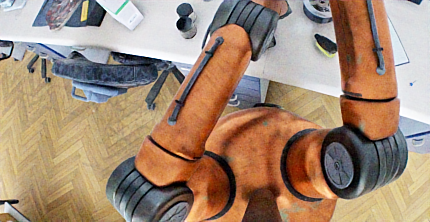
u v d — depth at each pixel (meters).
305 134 0.476
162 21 0.961
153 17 0.974
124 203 0.347
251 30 0.365
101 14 1.009
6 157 2.213
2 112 2.345
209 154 0.529
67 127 2.077
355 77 0.298
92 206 1.896
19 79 2.358
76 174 1.976
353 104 0.303
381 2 0.265
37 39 1.126
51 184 2.017
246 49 0.368
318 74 0.810
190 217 0.430
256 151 0.512
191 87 0.357
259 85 1.100
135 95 1.987
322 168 0.375
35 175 2.076
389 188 1.492
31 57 2.370
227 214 0.496
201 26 0.923
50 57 1.685
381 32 0.268
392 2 0.794
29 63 2.213
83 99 1.003
